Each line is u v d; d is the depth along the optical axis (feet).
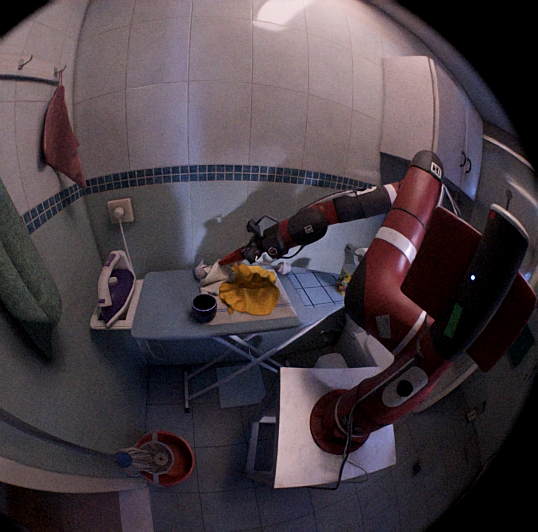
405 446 2.168
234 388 3.969
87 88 1.176
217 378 4.162
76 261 1.905
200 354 4.241
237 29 0.960
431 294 0.669
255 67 1.320
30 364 0.999
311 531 1.216
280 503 1.930
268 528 1.471
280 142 1.908
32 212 1.133
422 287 0.716
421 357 0.618
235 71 1.350
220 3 0.642
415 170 0.929
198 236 2.552
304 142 1.910
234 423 3.398
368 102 1.484
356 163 2.066
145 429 3.160
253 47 1.140
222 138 1.844
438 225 0.563
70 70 0.890
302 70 1.317
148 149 1.811
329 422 1.253
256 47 1.139
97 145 1.653
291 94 1.534
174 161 1.942
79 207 1.912
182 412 3.554
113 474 1.503
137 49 1.005
